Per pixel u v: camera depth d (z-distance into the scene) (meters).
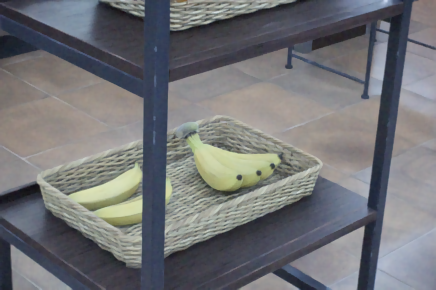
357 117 3.058
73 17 1.493
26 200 1.793
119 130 2.896
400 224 2.460
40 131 2.867
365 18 1.581
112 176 1.850
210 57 1.362
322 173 2.698
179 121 2.973
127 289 1.547
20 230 1.698
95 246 1.659
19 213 1.749
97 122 2.941
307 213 1.793
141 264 1.447
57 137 2.835
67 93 3.134
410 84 3.331
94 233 1.685
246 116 3.029
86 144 2.801
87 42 1.396
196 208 1.778
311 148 2.840
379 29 3.681
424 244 2.377
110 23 1.475
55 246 1.654
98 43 1.393
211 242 1.686
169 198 1.758
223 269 1.611
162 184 1.383
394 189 2.630
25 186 1.804
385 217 2.489
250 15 1.539
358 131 2.962
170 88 3.209
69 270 1.609
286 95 3.196
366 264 1.871
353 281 2.216
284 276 2.057
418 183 2.668
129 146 1.863
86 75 3.281
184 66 1.332
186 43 1.409
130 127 2.919
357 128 2.982
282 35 1.459
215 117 1.999
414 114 3.098
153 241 1.412
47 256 1.651
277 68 3.416
